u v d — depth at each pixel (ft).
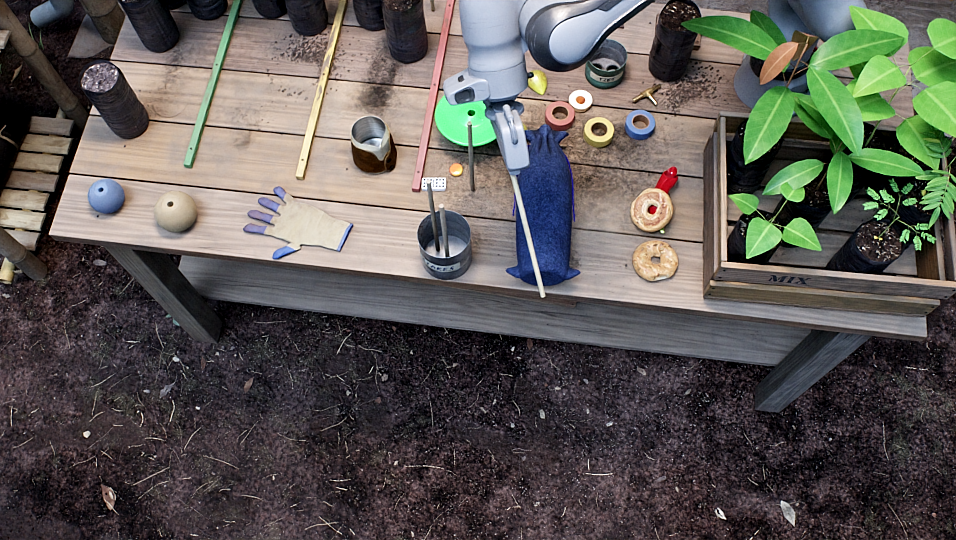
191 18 6.742
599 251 5.939
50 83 8.547
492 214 6.058
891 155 4.911
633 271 5.881
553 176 5.832
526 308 7.896
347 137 6.309
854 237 5.232
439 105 6.123
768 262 5.808
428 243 5.976
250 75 6.528
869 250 5.198
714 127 5.803
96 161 6.287
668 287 5.833
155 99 6.471
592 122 6.221
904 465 7.938
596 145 6.212
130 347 8.527
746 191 5.877
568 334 7.798
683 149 6.217
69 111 9.001
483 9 4.241
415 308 7.918
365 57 6.563
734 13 6.651
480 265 5.920
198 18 6.716
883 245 5.210
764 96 4.839
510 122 4.415
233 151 6.288
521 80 4.494
